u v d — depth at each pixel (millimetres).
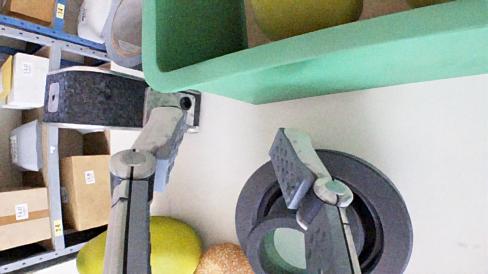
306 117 192
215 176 235
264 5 130
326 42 83
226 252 204
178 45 143
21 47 1370
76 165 1283
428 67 116
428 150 149
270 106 207
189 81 114
